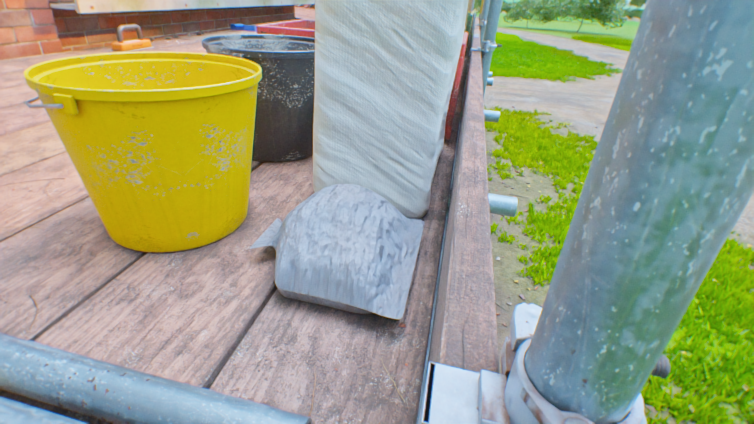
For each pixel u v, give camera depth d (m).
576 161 8.152
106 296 0.547
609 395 0.167
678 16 0.114
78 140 0.529
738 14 0.104
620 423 0.176
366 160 0.745
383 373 0.462
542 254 5.076
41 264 0.598
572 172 7.582
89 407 0.374
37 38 2.067
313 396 0.429
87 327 0.497
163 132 0.526
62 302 0.532
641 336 0.151
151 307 0.533
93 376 0.384
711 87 0.112
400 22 0.625
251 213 0.766
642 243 0.136
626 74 0.134
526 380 0.192
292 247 0.542
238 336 0.505
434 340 0.403
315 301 0.540
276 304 0.552
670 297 0.142
